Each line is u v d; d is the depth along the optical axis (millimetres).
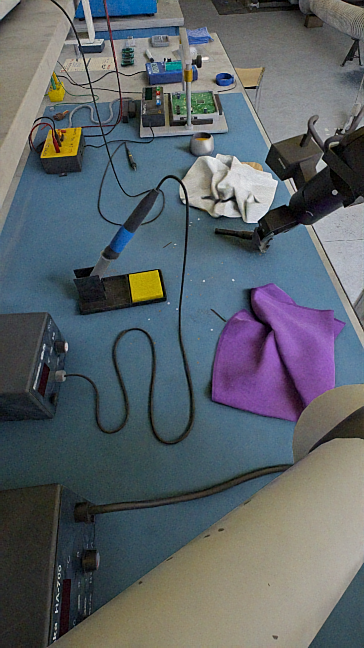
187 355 532
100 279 568
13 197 808
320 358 497
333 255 1876
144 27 1561
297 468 173
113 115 1050
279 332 517
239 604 104
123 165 874
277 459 436
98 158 899
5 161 257
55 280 638
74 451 450
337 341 539
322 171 443
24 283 636
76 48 609
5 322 460
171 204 768
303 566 121
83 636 93
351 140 384
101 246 691
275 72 3489
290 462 434
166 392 496
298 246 672
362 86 3213
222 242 686
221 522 139
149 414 477
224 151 899
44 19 466
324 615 122
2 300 613
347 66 3524
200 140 875
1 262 672
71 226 732
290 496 147
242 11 4899
